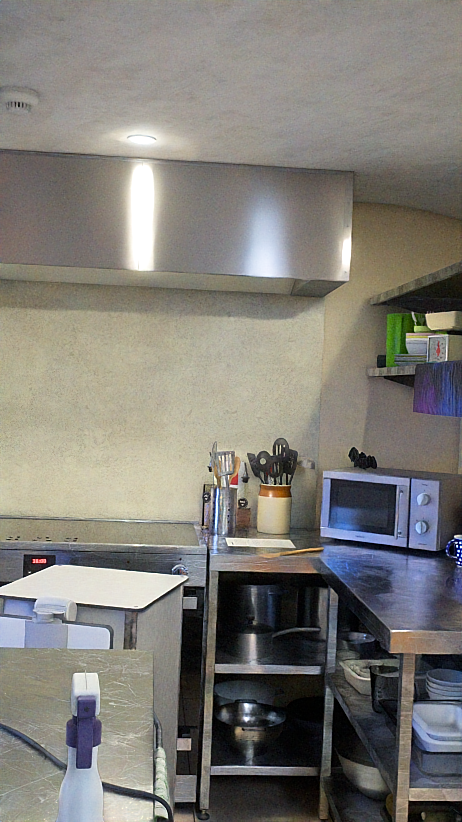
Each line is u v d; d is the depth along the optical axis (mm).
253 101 2486
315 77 2276
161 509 3688
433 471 3781
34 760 1331
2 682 1668
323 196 3207
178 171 3163
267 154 3035
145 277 3589
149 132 2833
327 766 3075
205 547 3096
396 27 1947
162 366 3674
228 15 1922
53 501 3652
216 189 3176
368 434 3754
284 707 3726
